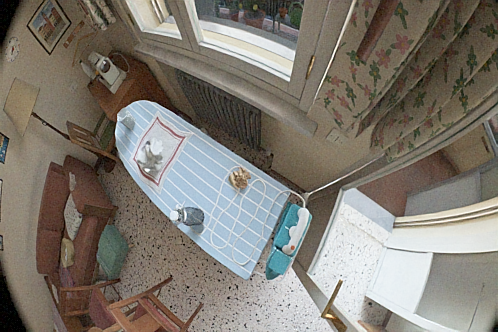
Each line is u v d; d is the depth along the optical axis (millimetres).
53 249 643
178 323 781
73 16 475
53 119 686
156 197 605
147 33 664
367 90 216
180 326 767
